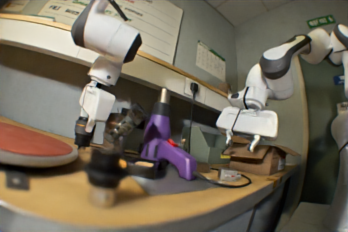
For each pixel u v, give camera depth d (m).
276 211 0.782
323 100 0.733
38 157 0.114
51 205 0.073
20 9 0.310
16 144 0.104
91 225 0.074
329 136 0.639
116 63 0.344
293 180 0.770
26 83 0.443
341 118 0.223
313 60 0.297
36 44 0.284
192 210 0.145
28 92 0.453
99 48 0.256
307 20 0.762
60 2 0.504
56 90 0.557
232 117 0.421
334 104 0.629
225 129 0.433
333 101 0.640
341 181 0.160
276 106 1.076
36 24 0.268
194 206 0.158
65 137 0.533
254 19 1.406
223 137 0.952
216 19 1.461
